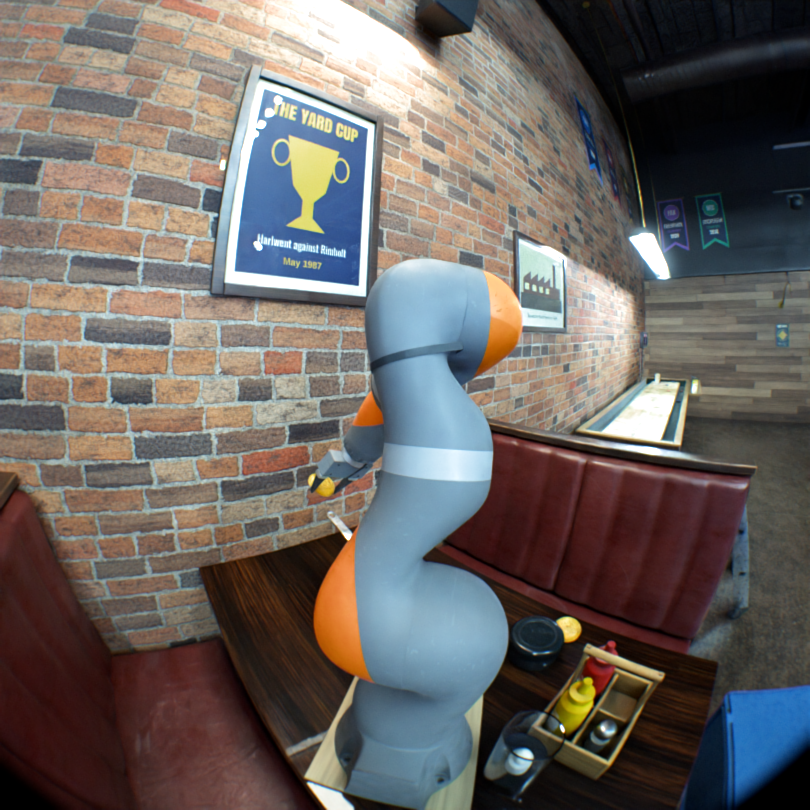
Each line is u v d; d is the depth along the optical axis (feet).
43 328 1.707
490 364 1.499
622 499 2.798
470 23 4.129
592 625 1.673
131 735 0.726
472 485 1.042
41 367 1.679
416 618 0.827
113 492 1.959
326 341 3.417
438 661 0.718
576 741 0.708
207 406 2.601
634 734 0.611
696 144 14.241
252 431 2.857
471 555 4.143
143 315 2.276
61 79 1.589
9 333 1.502
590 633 1.594
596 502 3.000
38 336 1.676
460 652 0.736
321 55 3.354
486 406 5.266
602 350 9.994
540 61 8.199
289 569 2.580
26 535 1.132
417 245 4.304
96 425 1.950
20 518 1.144
